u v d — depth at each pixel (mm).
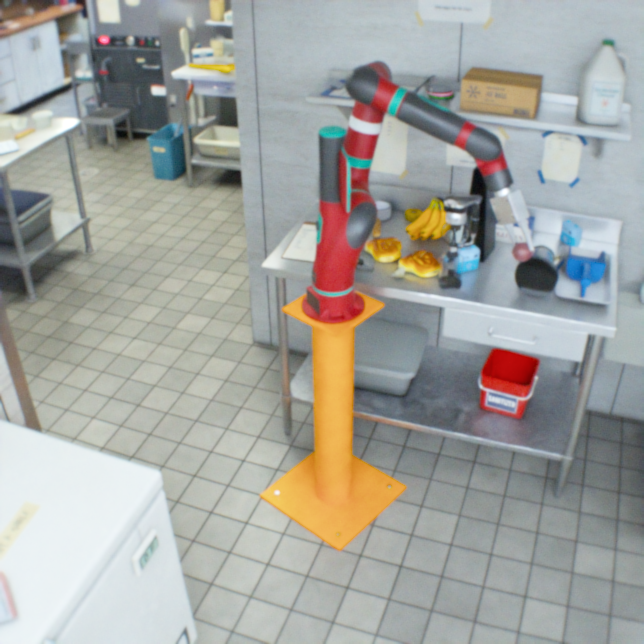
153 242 4752
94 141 6447
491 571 2551
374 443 3145
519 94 2428
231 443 3160
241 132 3183
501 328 2483
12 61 6920
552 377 3132
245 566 2603
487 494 2872
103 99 6313
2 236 4224
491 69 2600
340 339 2410
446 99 2633
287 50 2905
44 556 1608
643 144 2584
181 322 3960
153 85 6056
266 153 3193
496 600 2443
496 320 2474
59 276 4408
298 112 3035
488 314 2464
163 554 1946
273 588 2519
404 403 3017
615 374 3131
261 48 2940
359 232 2201
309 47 2866
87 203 5306
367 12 2708
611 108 2366
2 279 4395
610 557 2567
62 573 1569
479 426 2885
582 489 2867
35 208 4211
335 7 2741
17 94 7093
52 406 3375
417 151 2937
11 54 6881
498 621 2369
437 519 2773
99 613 1657
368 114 2243
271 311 3650
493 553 2620
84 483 1810
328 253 2248
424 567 2581
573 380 3109
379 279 2604
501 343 2514
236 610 2440
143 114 6245
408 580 2534
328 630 2367
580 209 2809
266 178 3260
